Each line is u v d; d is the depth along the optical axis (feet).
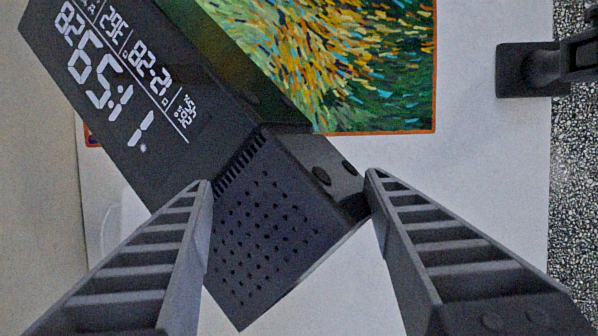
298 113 0.584
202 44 0.524
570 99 3.861
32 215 1.231
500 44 1.373
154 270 0.348
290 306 1.519
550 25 1.398
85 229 1.503
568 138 3.900
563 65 1.161
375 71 1.422
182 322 0.336
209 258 0.511
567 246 4.011
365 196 0.508
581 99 3.859
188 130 0.504
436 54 1.412
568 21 3.786
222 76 0.484
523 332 0.276
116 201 1.489
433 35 1.406
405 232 0.379
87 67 0.579
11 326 1.121
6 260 1.114
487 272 0.331
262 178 0.461
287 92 1.432
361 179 0.552
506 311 0.290
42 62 0.626
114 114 0.562
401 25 1.404
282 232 0.455
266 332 1.532
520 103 1.428
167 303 0.311
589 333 0.273
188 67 0.496
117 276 0.345
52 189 1.335
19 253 1.167
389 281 1.503
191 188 0.476
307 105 1.436
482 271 0.330
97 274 0.346
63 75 0.605
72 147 1.461
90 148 1.470
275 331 1.531
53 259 1.325
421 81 1.423
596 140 3.897
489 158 1.450
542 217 1.469
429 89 1.425
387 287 1.506
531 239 1.478
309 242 0.440
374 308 1.515
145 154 0.541
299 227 0.444
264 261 0.469
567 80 1.151
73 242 1.445
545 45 1.364
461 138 1.444
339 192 0.459
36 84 1.270
